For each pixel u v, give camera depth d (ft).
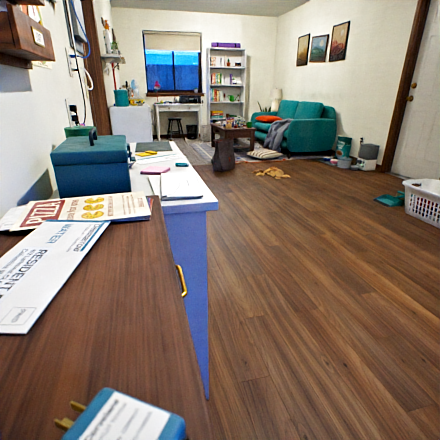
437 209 7.772
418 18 10.899
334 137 15.820
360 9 13.576
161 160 3.928
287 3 17.749
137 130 9.631
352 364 3.956
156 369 0.808
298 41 18.630
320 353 4.120
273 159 15.612
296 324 4.629
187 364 0.823
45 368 0.810
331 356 4.074
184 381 0.775
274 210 9.006
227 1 17.370
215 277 5.785
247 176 12.538
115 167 2.294
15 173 2.170
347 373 3.830
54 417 0.689
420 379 3.752
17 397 0.734
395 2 11.781
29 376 0.788
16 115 2.292
